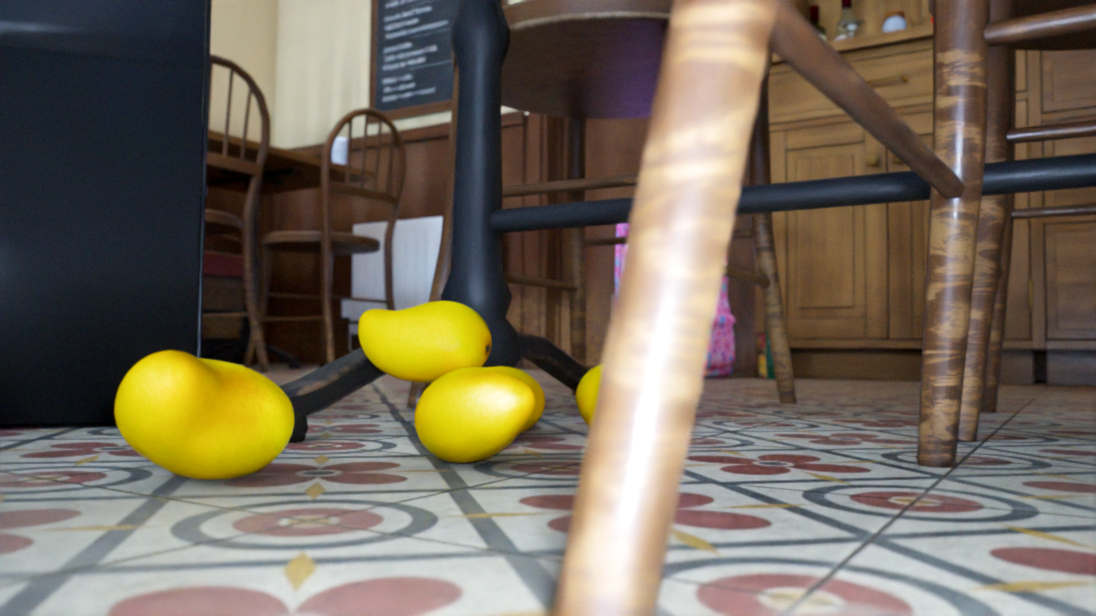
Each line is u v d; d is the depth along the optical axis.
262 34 4.337
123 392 0.397
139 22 0.773
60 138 0.745
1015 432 0.802
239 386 0.428
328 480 0.463
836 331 2.402
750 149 1.201
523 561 0.289
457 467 0.520
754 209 0.718
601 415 0.205
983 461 0.578
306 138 4.264
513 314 3.550
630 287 0.210
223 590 0.251
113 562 0.282
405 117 3.900
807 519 0.368
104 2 0.763
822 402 1.269
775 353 1.218
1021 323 2.164
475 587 0.257
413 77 3.891
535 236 3.506
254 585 0.257
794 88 2.494
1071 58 2.132
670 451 0.200
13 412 0.724
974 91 0.504
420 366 0.676
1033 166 0.607
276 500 0.401
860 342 2.367
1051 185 0.604
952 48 0.507
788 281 2.488
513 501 0.405
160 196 0.773
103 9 0.762
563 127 3.604
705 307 0.207
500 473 0.497
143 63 0.772
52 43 0.746
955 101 0.507
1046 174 0.602
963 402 0.710
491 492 0.430
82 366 0.744
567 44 1.000
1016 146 2.189
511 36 0.976
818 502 0.411
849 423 0.886
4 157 0.729
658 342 0.202
